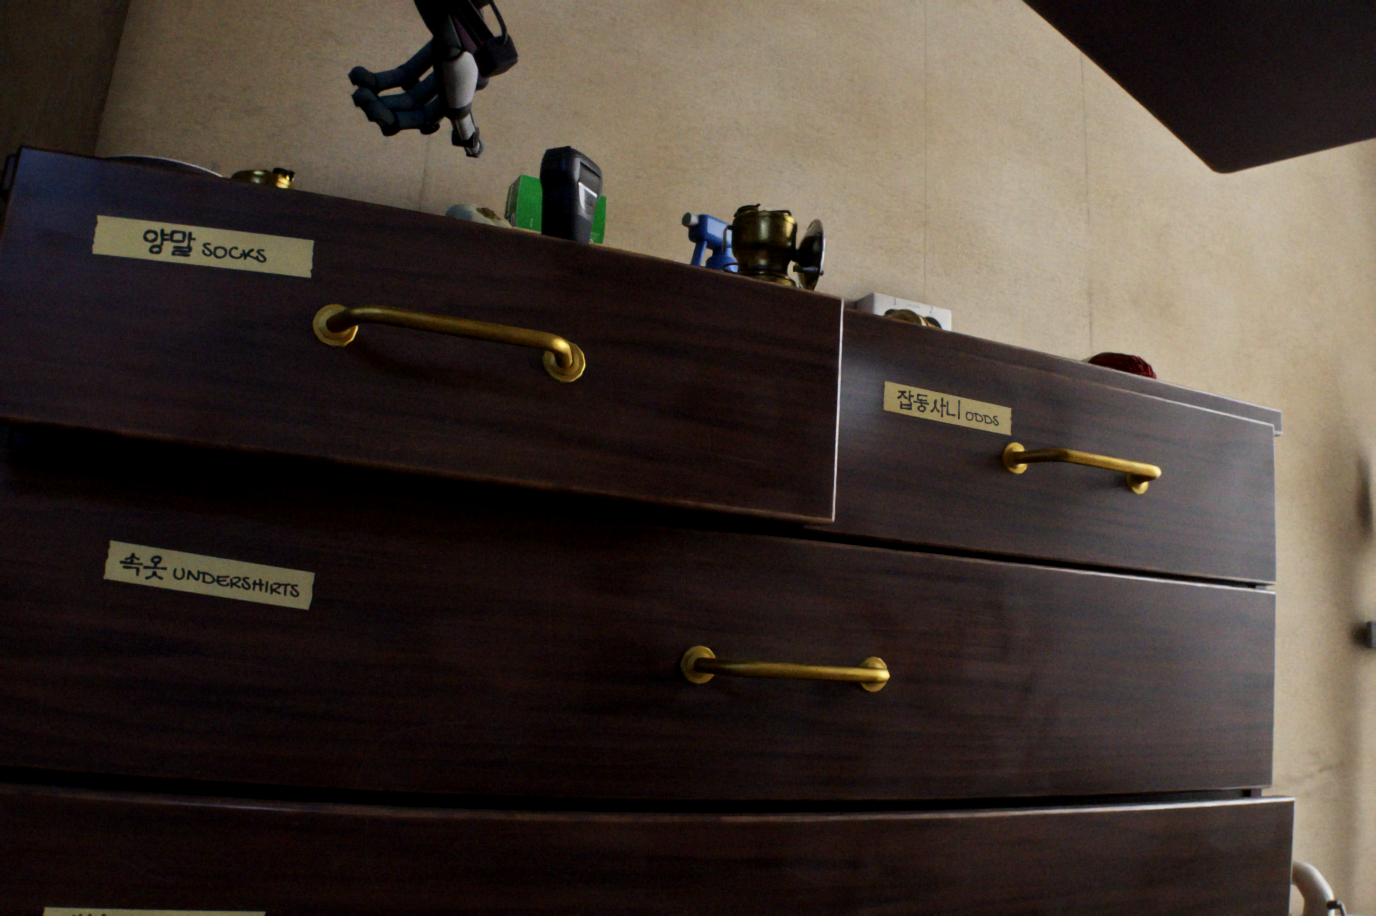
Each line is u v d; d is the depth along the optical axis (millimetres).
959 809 755
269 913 532
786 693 688
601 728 639
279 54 1080
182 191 529
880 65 1378
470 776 606
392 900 557
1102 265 1488
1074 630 785
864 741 706
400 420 561
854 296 1316
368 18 1121
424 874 565
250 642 569
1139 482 818
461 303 580
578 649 639
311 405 544
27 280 495
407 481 635
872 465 732
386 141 1115
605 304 612
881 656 718
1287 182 1692
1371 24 504
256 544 576
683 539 673
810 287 838
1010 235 1426
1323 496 1628
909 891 678
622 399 610
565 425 595
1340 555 1630
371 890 554
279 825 540
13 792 491
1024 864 715
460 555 619
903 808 738
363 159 1103
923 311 1306
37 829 494
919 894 680
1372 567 1663
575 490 594
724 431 632
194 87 1042
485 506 628
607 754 638
